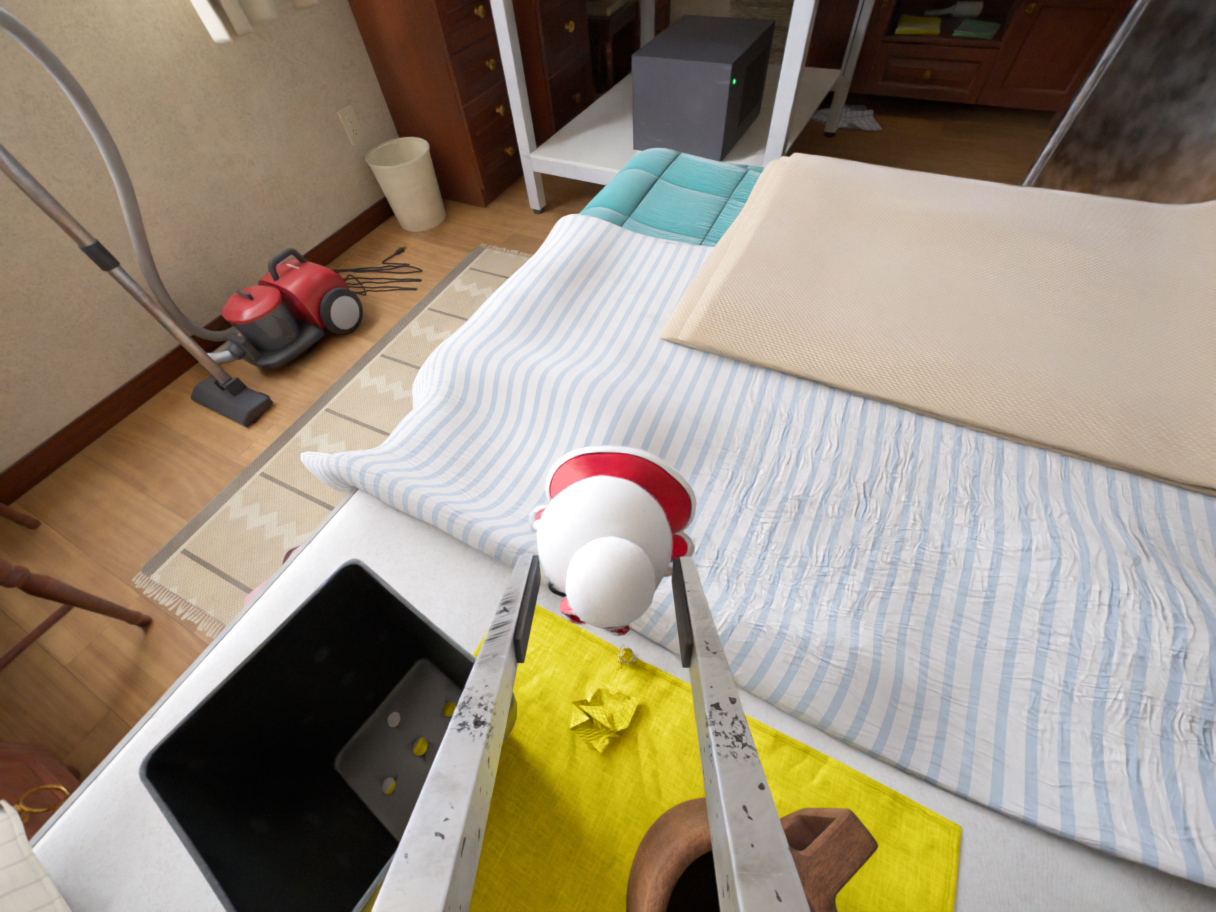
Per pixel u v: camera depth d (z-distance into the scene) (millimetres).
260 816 358
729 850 80
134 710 1031
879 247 781
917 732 433
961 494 544
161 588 1190
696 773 438
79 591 994
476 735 98
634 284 808
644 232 903
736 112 1653
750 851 80
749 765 92
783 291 727
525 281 790
